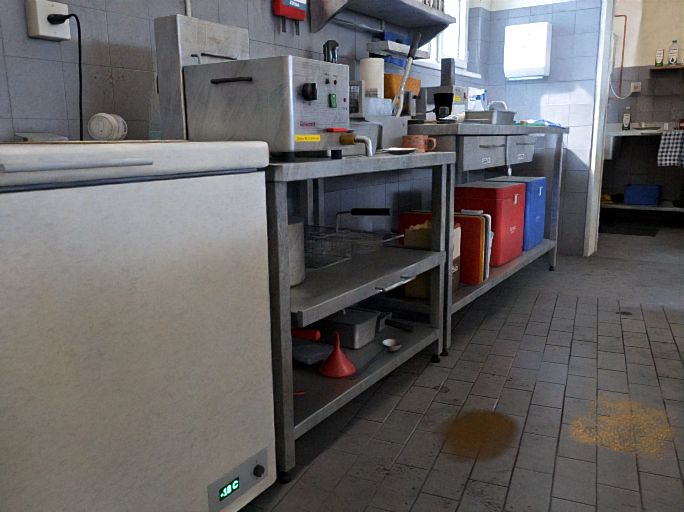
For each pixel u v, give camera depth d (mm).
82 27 1626
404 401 1937
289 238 1628
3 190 834
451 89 2893
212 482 1229
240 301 1248
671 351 2354
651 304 3002
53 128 1584
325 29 2580
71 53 1606
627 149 5904
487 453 1612
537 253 3356
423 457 1598
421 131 2196
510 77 4181
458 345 2448
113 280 977
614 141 5494
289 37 2378
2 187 832
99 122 1336
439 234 2154
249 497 1339
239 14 2129
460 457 1596
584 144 4063
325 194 2705
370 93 2008
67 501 945
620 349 2382
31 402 878
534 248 3462
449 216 2206
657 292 3227
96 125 1335
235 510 1301
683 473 1510
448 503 1397
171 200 1064
